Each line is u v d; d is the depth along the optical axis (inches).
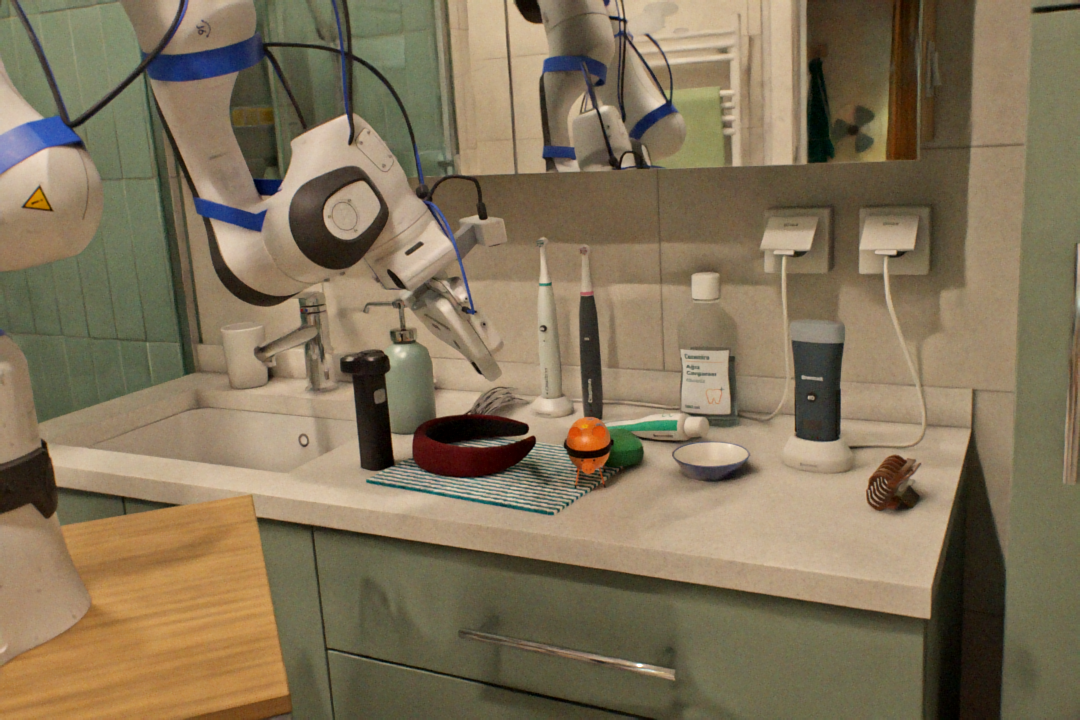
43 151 28.03
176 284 71.29
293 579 47.78
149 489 50.09
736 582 37.22
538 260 59.34
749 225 53.43
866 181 50.39
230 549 36.48
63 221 28.40
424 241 40.21
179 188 70.32
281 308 68.68
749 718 38.77
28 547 30.25
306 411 63.69
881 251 46.76
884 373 52.06
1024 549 35.65
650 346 57.45
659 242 55.90
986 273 48.91
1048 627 35.87
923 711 36.13
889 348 51.68
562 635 41.73
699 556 37.65
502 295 60.92
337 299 66.42
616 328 58.12
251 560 35.42
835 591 35.62
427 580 44.22
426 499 44.90
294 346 62.24
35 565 30.42
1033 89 32.42
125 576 34.71
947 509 40.51
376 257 40.79
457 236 42.71
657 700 40.40
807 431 45.71
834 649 36.63
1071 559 35.04
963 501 49.69
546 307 55.45
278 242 37.35
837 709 37.09
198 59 35.96
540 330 55.64
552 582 41.37
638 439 47.93
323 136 38.81
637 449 46.89
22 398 30.21
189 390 67.14
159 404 64.75
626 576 39.77
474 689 44.41
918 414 51.20
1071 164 32.42
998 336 49.30
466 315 39.51
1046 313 33.68
